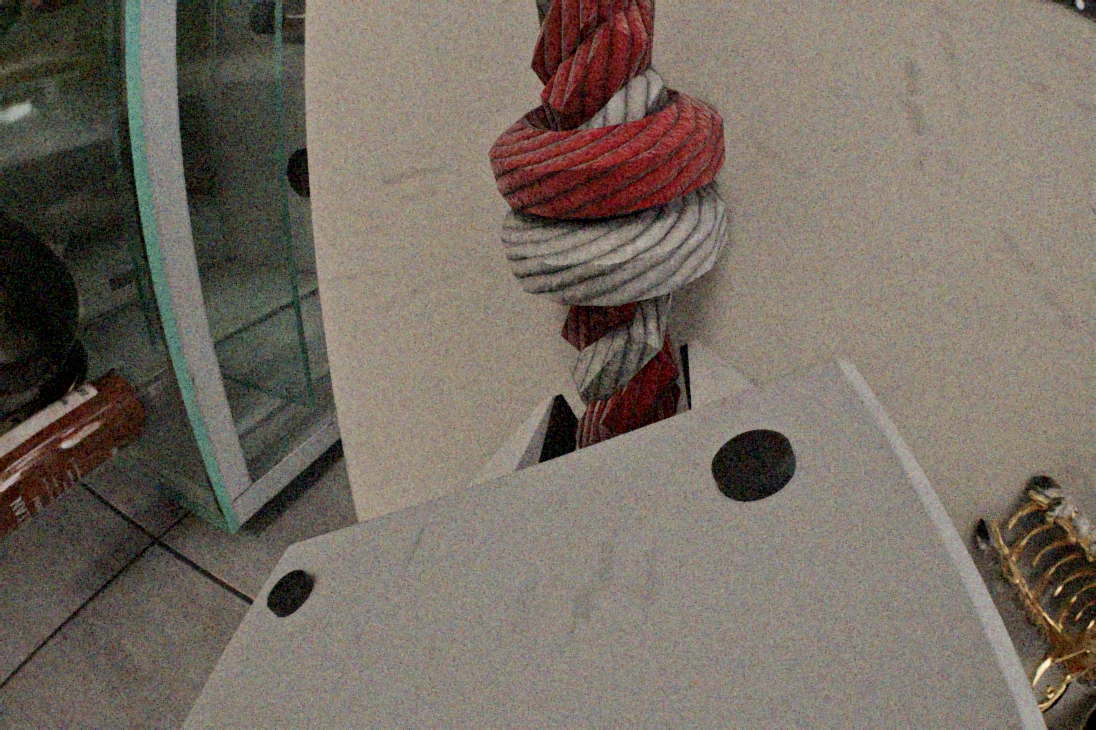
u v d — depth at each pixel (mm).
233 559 316
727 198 104
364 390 164
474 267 131
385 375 158
